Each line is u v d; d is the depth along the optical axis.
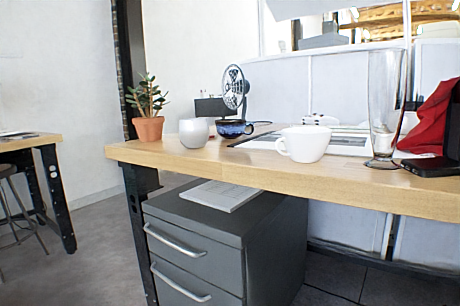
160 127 0.827
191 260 0.677
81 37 1.965
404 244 1.009
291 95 1.195
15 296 0.999
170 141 0.796
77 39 1.940
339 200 0.368
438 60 0.811
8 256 1.327
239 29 3.867
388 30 14.231
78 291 1.086
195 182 0.938
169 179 2.782
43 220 1.588
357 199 0.352
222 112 2.839
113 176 2.348
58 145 1.911
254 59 1.266
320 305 0.967
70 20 1.868
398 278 1.057
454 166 0.333
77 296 1.053
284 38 5.298
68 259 1.340
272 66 1.222
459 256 0.868
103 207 2.082
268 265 0.689
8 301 0.951
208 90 3.385
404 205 0.314
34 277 1.162
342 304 0.957
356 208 1.133
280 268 0.773
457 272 0.876
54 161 1.287
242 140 0.717
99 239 1.566
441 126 0.435
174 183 2.635
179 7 2.817
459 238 0.863
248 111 1.360
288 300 0.886
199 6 3.086
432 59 0.823
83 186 2.111
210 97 3.170
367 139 0.641
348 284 1.068
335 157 0.485
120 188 2.407
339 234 1.208
